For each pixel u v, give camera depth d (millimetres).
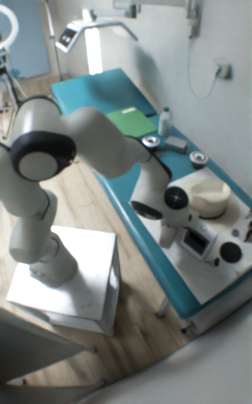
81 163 2261
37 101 434
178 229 986
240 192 1109
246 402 136
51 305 824
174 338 1237
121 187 1160
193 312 765
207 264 873
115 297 1296
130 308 1374
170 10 1106
